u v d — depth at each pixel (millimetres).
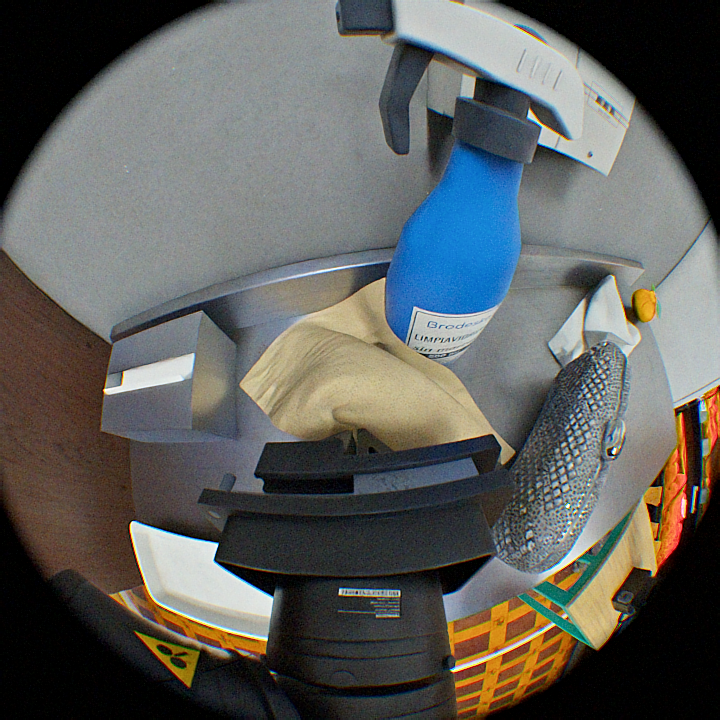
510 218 86
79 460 141
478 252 98
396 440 138
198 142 88
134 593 564
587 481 86
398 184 152
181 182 110
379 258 205
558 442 124
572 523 79
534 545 83
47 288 105
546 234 196
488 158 62
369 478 74
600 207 139
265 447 89
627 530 160
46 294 110
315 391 128
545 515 91
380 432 140
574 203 147
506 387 213
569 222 173
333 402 130
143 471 197
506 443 185
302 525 61
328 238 194
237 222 158
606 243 191
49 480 79
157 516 176
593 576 146
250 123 89
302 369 186
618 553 144
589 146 59
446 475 70
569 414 130
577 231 183
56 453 105
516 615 530
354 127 106
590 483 85
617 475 150
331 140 113
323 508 62
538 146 102
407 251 114
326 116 96
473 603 129
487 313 139
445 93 67
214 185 123
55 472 94
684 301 176
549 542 77
